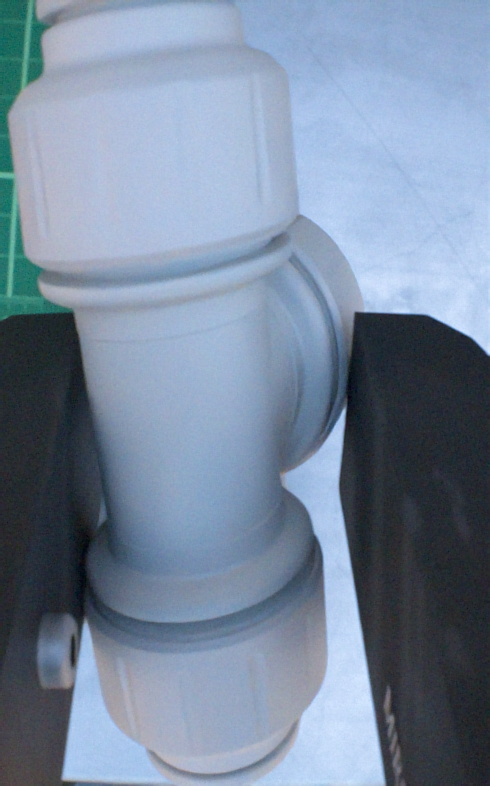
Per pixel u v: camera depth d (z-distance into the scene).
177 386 0.078
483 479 0.074
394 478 0.075
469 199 0.233
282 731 0.089
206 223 0.070
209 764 0.091
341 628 0.231
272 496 0.088
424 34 0.231
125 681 0.086
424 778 0.062
